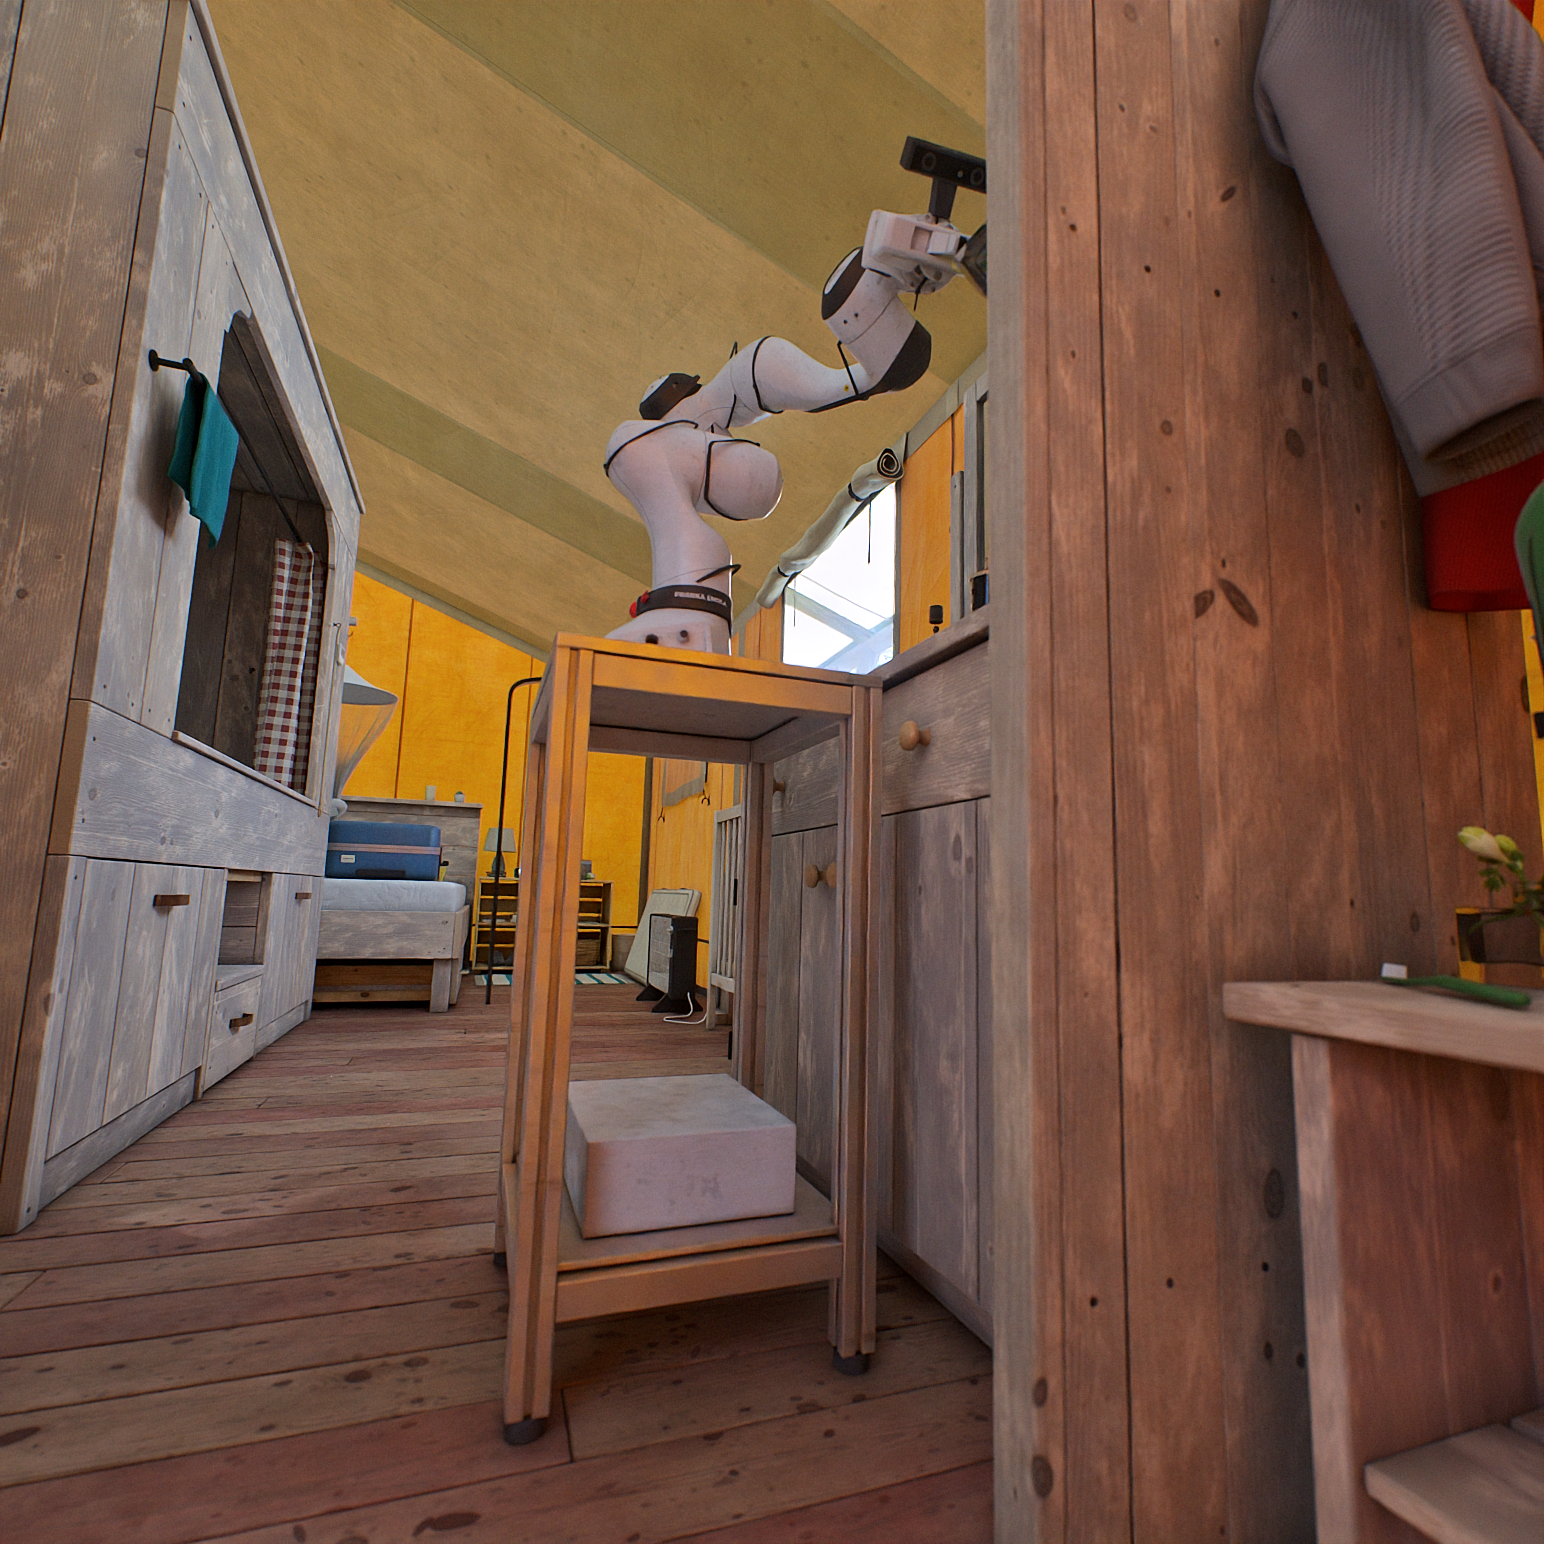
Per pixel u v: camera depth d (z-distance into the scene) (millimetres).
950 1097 944
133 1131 1590
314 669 3006
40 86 1346
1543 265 588
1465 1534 485
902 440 2439
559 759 840
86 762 1277
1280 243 827
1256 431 782
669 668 896
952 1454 761
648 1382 861
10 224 1311
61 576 1282
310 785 2919
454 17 1759
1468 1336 591
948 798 997
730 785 3978
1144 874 674
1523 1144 638
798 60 1587
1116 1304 618
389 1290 1043
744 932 1298
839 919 966
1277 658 758
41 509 1283
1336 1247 558
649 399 1364
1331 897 748
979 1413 823
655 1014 3503
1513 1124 638
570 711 857
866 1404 833
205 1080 1961
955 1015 946
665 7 1585
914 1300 1053
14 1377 841
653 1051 2676
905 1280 1108
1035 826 640
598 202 2068
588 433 3032
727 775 4038
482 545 4351
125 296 1357
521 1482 710
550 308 2476
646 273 2211
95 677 1285
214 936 1947
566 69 1773
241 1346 908
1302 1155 585
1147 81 784
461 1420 791
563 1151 800
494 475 3613
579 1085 1126
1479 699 860
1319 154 701
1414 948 781
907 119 1615
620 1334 954
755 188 1870
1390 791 794
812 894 1387
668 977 3598
